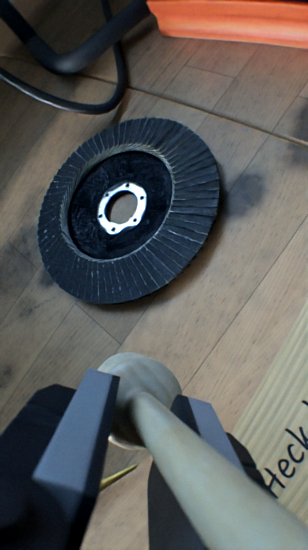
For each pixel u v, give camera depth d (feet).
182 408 0.191
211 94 0.634
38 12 1.039
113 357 0.304
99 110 0.689
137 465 0.484
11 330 0.687
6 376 0.661
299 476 0.362
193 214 0.545
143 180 0.631
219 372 0.495
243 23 0.599
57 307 0.652
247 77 0.610
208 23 0.641
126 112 0.715
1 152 0.872
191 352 0.520
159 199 0.599
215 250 0.547
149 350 0.549
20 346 0.666
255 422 0.398
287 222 0.510
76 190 0.676
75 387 0.589
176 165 0.572
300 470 0.364
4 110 0.928
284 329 0.473
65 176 0.684
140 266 0.555
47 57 0.792
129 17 0.718
